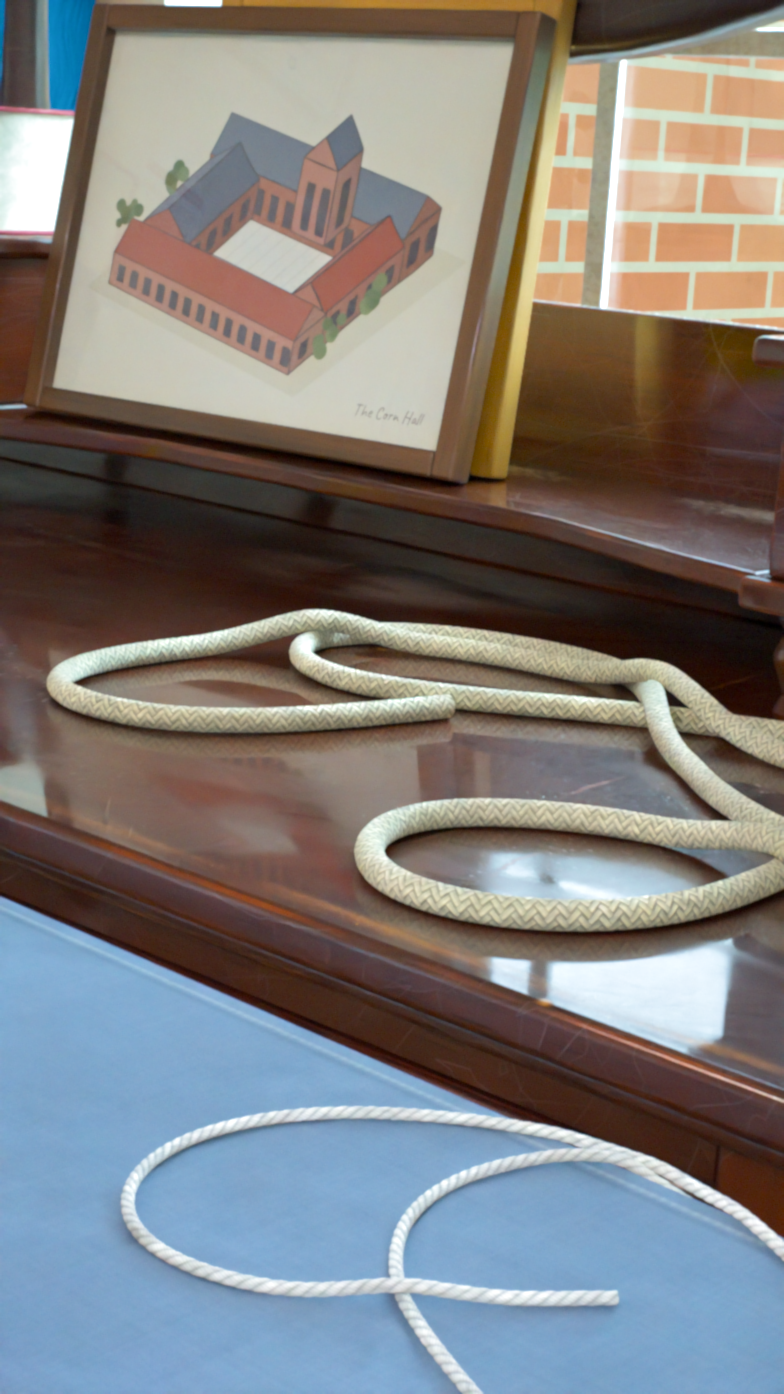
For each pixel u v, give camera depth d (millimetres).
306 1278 435
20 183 1255
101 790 755
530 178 1074
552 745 846
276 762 801
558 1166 489
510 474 1122
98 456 1399
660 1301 435
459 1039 621
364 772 795
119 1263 437
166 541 1209
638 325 1115
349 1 1140
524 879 690
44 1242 443
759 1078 552
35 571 1109
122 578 1105
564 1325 424
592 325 1133
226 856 695
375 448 1096
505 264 1067
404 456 1085
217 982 700
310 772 791
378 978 628
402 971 621
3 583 1076
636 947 637
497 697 884
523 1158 486
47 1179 469
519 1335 419
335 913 650
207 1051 539
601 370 1133
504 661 962
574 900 645
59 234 1237
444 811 730
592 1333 421
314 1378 400
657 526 993
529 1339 418
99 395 1213
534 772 808
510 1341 417
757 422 1077
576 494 1071
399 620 1048
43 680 897
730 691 948
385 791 774
